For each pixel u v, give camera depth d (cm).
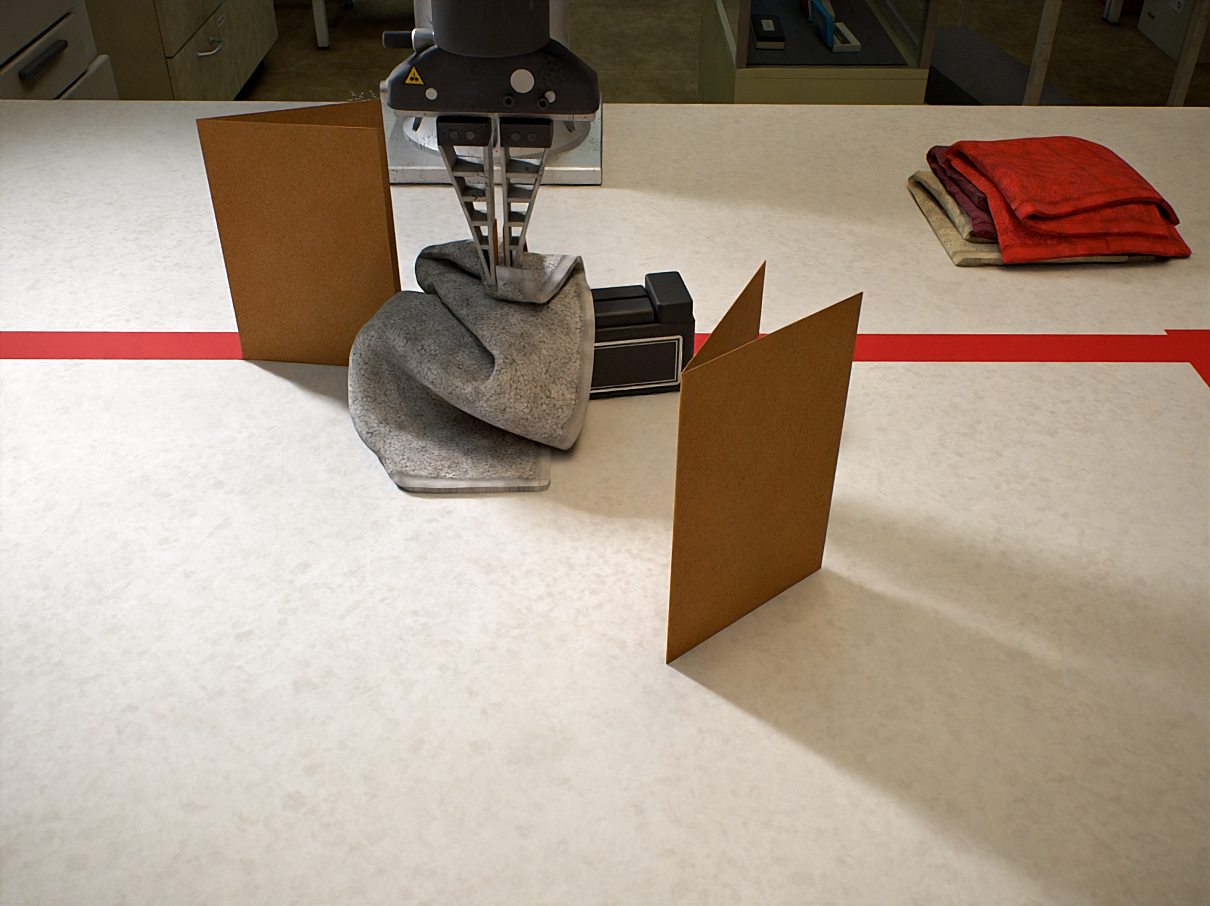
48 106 108.9
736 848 44.8
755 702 50.7
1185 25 387.2
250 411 68.5
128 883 43.4
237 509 61.2
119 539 59.2
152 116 107.0
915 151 101.3
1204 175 97.4
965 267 83.8
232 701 50.6
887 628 54.4
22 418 67.8
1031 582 57.0
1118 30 422.0
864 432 67.2
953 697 51.0
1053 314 78.3
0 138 102.5
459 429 66.3
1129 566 58.0
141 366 72.4
